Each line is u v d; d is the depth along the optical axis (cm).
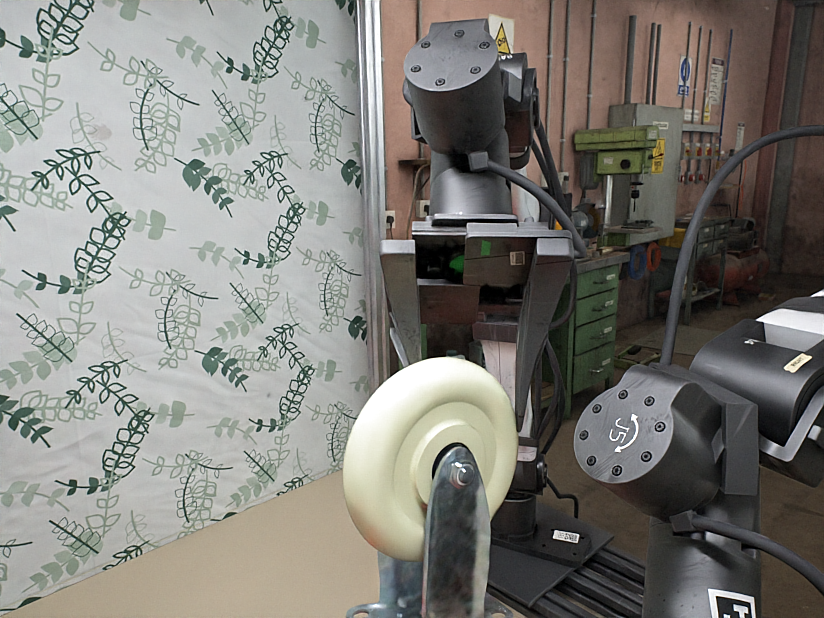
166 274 86.6
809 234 739.1
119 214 81.3
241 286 94.7
